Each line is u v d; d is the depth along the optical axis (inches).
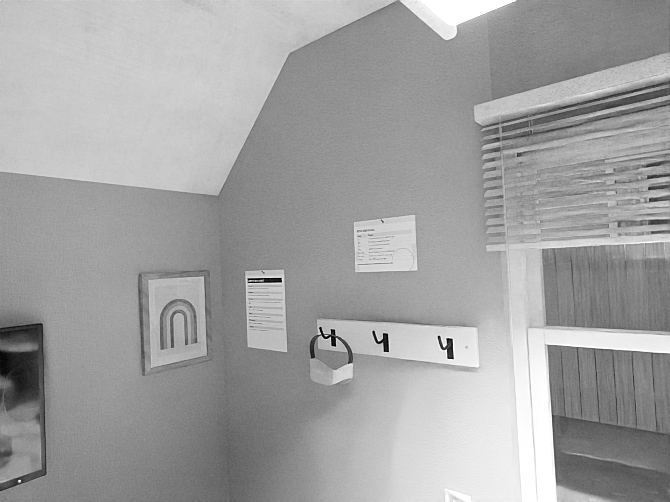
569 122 38.99
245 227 66.78
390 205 50.21
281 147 61.65
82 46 45.00
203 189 68.37
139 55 48.95
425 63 47.29
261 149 64.35
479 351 43.66
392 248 49.83
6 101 44.31
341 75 54.69
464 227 44.58
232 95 59.78
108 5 43.89
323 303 56.79
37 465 47.44
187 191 66.71
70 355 52.99
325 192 56.48
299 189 59.44
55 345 51.81
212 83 56.72
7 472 45.36
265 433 64.12
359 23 52.88
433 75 46.69
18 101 44.95
